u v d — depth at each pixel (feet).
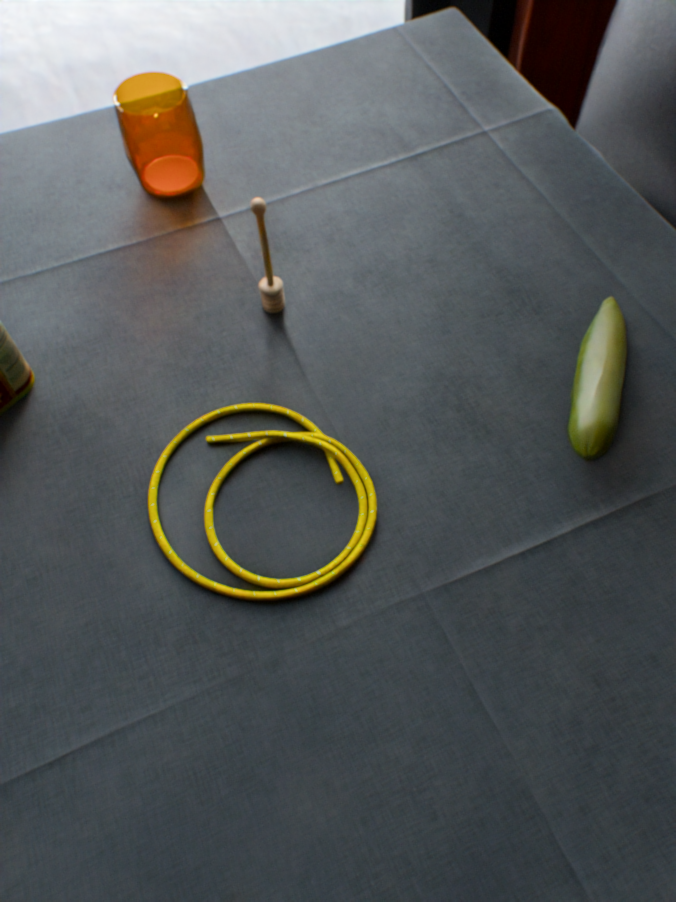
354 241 2.311
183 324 2.150
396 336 2.101
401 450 1.896
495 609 1.663
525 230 2.308
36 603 1.709
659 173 2.987
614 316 1.993
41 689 1.605
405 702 1.562
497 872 1.400
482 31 3.836
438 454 1.886
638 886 1.386
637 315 2.108
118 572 1.742
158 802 1.480
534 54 3.891
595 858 1.409
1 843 1.457
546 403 1.959
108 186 2.478
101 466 1.900
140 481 1.872
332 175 2.478
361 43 2.864
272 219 2.375
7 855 1.446
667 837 1.425
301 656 1.620
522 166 2.465
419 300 2.171
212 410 1.984
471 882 1.393
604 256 2.235
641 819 1.441
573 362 2.028
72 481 1.879
